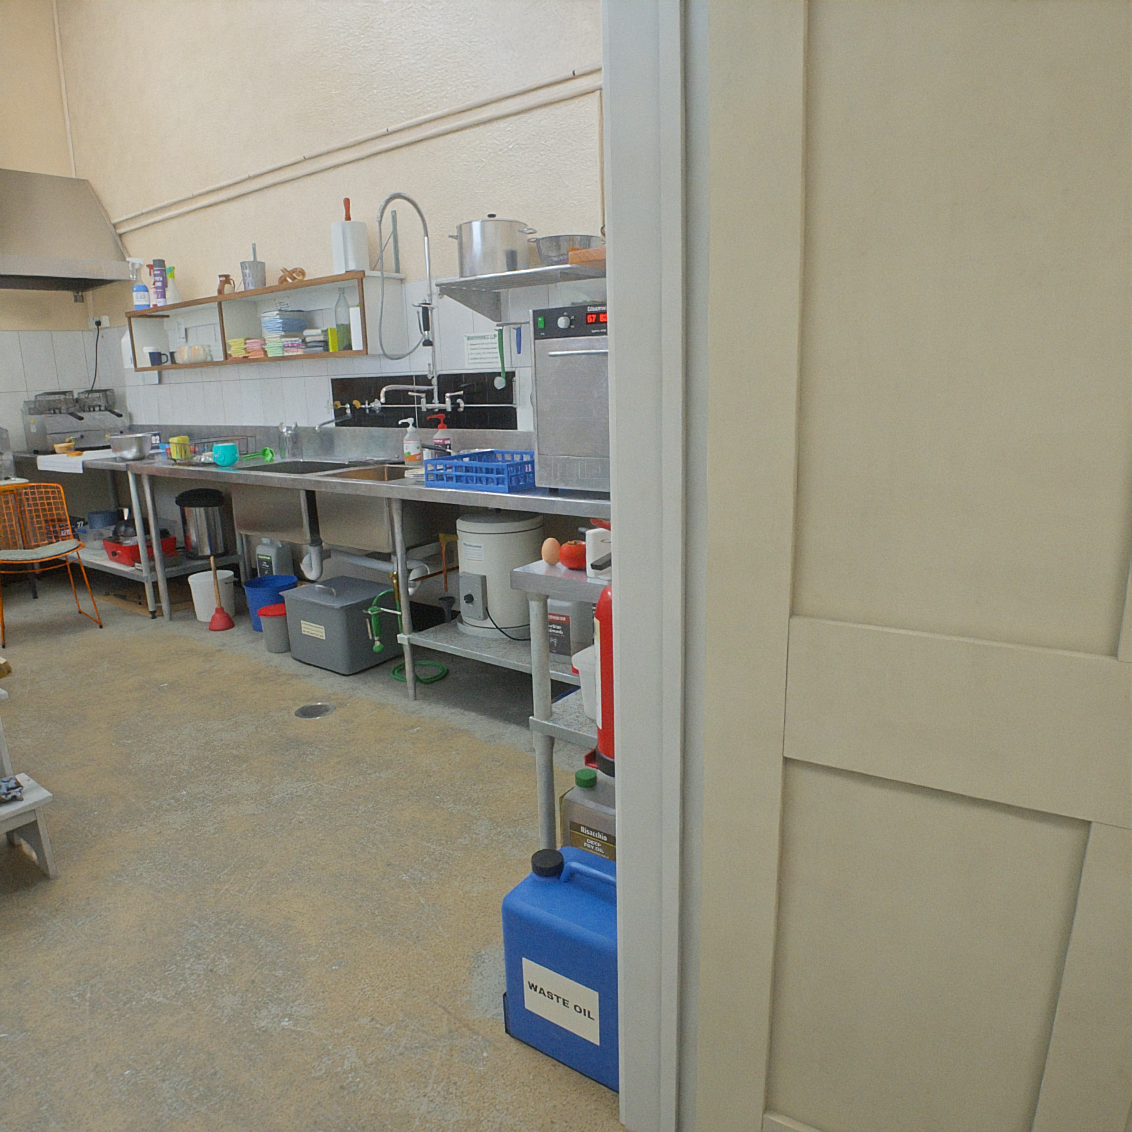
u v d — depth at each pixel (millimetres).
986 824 871
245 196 4266
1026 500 784
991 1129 942
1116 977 817
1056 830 833
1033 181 721
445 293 3114
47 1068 1472
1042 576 790
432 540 3362
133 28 4609
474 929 1870
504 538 3027
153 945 1824
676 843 1127
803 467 895
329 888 2035
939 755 870
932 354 800
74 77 5139
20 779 2119
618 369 1037
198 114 4379
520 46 3049
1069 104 692
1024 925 871
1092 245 708
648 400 1020
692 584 1038
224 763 2728
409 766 2681
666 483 1016
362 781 2587
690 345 969
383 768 2671
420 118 3391
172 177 4655
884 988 979
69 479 5631
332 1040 1549
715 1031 1117
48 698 3334
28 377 5324
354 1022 1594
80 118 5190
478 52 3171
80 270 4810
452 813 2382
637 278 993
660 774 1134
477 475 2759
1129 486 734
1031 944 872
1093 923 819
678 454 997
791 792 990
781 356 867
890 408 833
